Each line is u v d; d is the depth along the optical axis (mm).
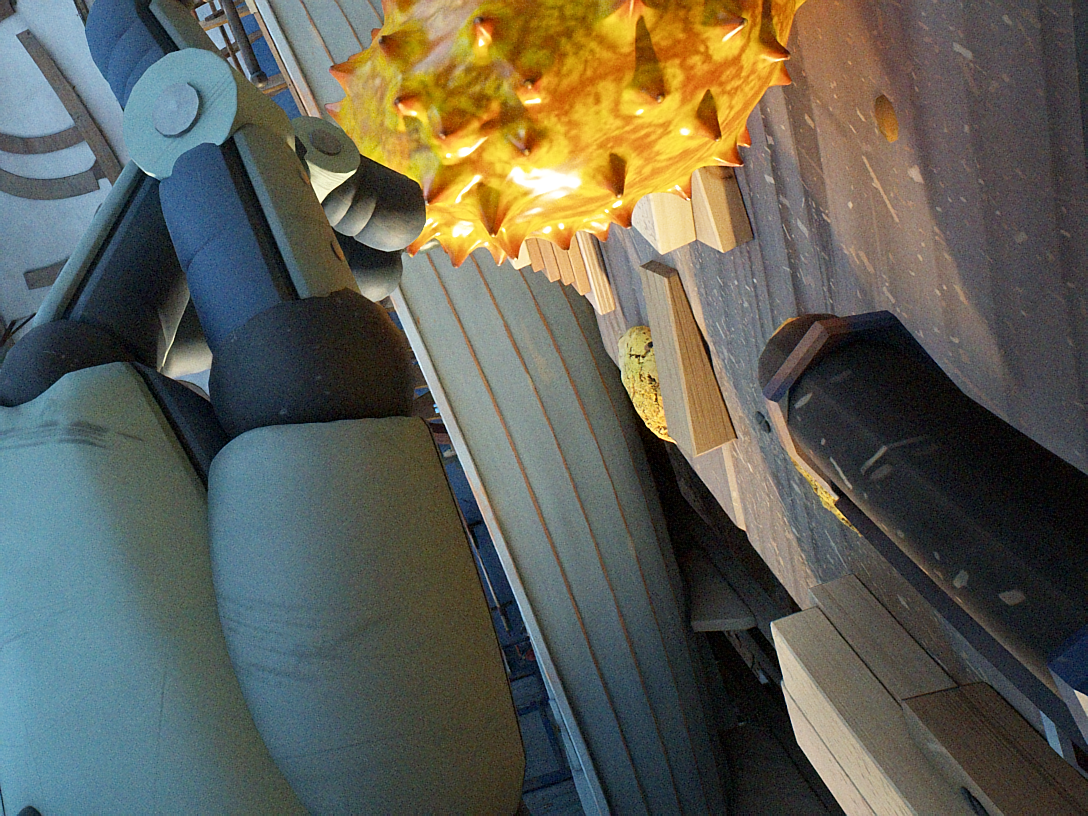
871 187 190
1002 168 146
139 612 55
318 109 2185
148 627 54
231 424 67
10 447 66
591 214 180
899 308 195
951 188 162
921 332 190
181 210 78
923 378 110
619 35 157
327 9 2336
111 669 53
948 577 94
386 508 58
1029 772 206
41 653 56
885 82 171
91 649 54
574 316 2253
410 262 2127
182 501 62
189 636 54
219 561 58
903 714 237
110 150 7978
